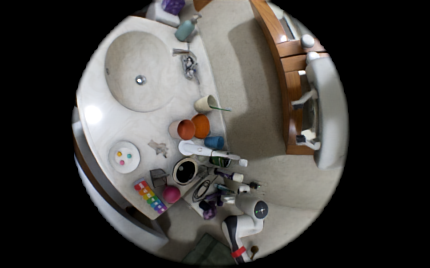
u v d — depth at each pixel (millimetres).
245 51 260
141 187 184
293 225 202
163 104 337
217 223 428
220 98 429
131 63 245
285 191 344
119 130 170
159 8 176
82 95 69
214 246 229
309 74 67
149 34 195
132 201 159
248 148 432
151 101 352
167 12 226
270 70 240
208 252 191
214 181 567
